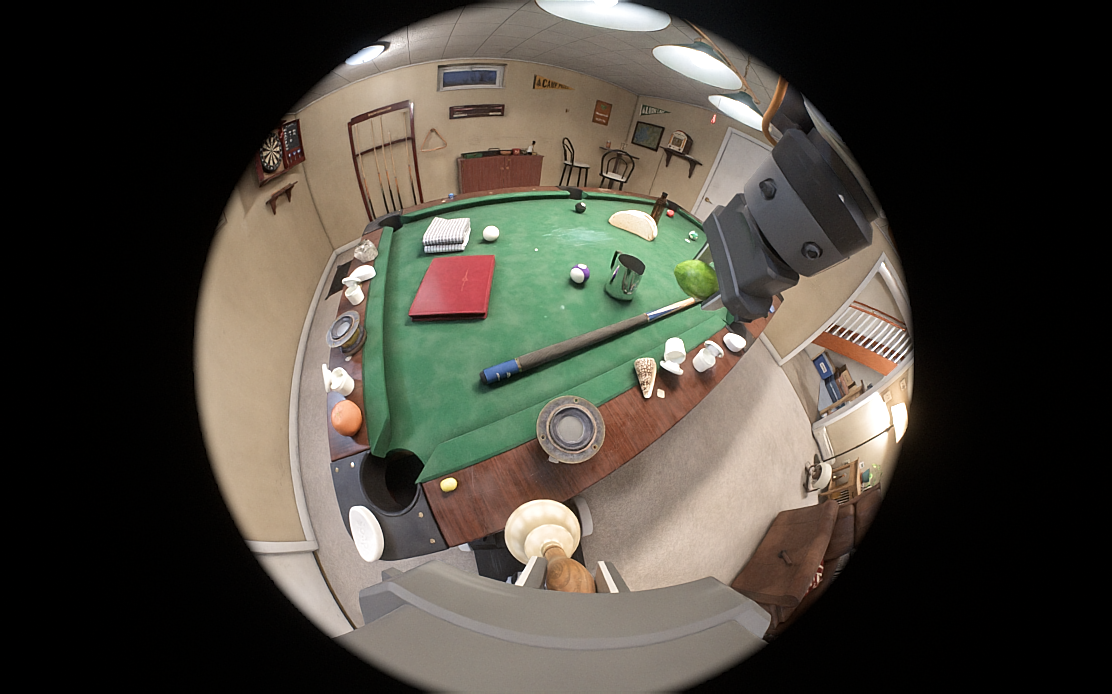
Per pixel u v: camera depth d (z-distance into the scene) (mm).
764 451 1148
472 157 1664
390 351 413
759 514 856
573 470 308
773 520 803
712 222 147
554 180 2630
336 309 1325
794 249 67
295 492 486
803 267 70
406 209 753
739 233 118
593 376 453
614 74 1011
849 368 1493
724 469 1068
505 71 964
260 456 323
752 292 127
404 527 212
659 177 2257
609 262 703
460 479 276
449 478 263
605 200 1146
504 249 665
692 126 1341
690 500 956
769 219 72
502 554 630
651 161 2197
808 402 1526
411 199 1907
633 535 844
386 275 545
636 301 608
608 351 493
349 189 1276
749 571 538
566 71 1094
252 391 396
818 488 735
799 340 1414
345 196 1305
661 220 1134
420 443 328
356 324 328
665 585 654
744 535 781
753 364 1651
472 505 258
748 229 104
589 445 281
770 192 60
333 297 1392
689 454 1118
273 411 559
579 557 656
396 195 1744
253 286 418
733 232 125
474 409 381
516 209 874
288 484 463
